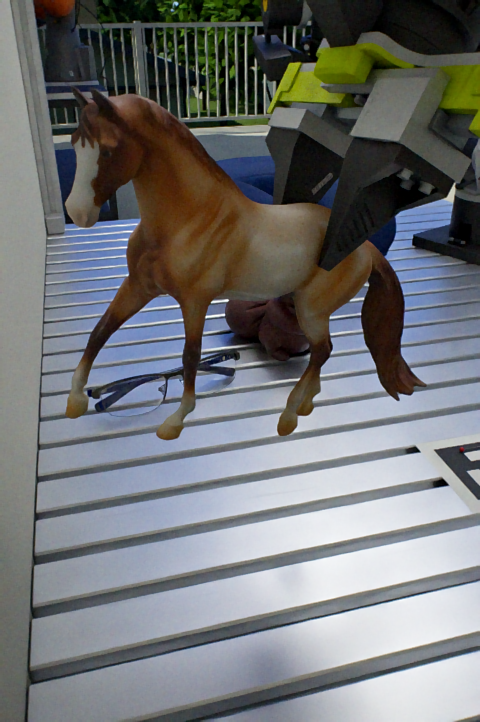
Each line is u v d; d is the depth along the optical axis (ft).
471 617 1.131
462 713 0.974
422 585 1.216
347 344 2.108
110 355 2.059
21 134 2.486
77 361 2.025
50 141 3.172
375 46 0.912
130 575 1.228
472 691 1.006
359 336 2.161
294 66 1.243
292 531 1.330
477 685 1.015
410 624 1.119
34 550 1.291
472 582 1.207
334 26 0.959
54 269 2.807
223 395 1.862
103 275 2.731
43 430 1.677
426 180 0.888
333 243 0.983
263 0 2.431
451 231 2.967
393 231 2.782
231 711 1.022
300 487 1.456
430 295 2.481
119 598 1.212
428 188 0.898
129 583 1.210
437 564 1.243
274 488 1.454
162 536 1.345
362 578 1.214
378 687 1.014
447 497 1.419
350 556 1.265
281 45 2.463
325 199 2.752
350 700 0.995
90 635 1.108
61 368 1.986
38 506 1.410
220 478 1.490
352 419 1.706
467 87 0.819
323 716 0.972
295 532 1.327
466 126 0.820
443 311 2.341
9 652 0.927
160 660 1.062
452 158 0.891
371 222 0.977
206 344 2.122
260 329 2.034
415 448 1.602
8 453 1.155
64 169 12.731
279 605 1.160
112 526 1.350
